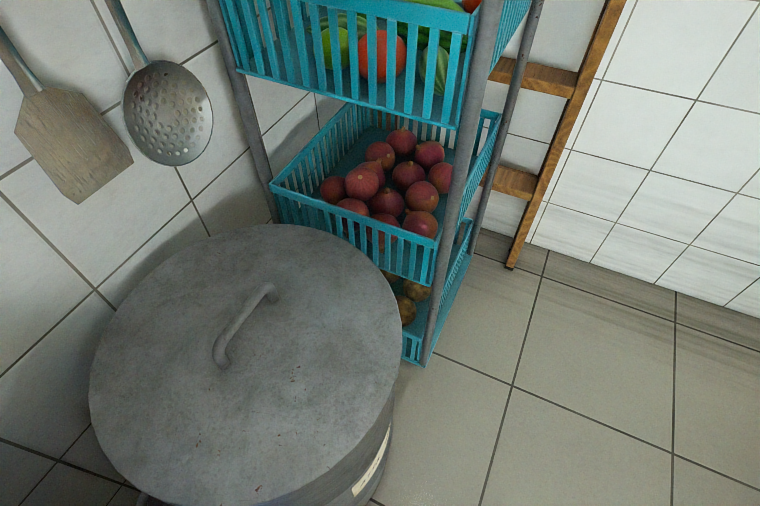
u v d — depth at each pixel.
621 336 0.903
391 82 0.369
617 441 0.767
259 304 0.422
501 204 1.016
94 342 0.461
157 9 0.398
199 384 0.370
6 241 0.345
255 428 0.348
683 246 0.884
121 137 0.408
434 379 0.840
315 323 0.410
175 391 0.367
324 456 0.340
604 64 0.700
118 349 0.397
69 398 0.455
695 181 0.775
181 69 0.402
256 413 0.355
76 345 0.441
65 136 0.324
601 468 0.739
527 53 0.583
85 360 0.458
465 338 0.898
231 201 0.597
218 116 0.518
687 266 0.915
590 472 0.734
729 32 0.601
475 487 0.718
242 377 0.374
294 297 0.429
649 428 0.782
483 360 0.866
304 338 0.399
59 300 0.406
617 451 0.757
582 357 0.872
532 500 0.707
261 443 0.343
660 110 0.714
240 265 0.455
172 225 0.508
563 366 0.859
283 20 0.372
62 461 0.475
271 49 0.400
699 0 0.590
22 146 0.333
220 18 0.404
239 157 0.581
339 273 0.453
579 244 1.001
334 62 0.380
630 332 0.910
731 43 0.609
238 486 0.326
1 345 0.370
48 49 0.327
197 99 0.479
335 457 0.341
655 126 0.736
